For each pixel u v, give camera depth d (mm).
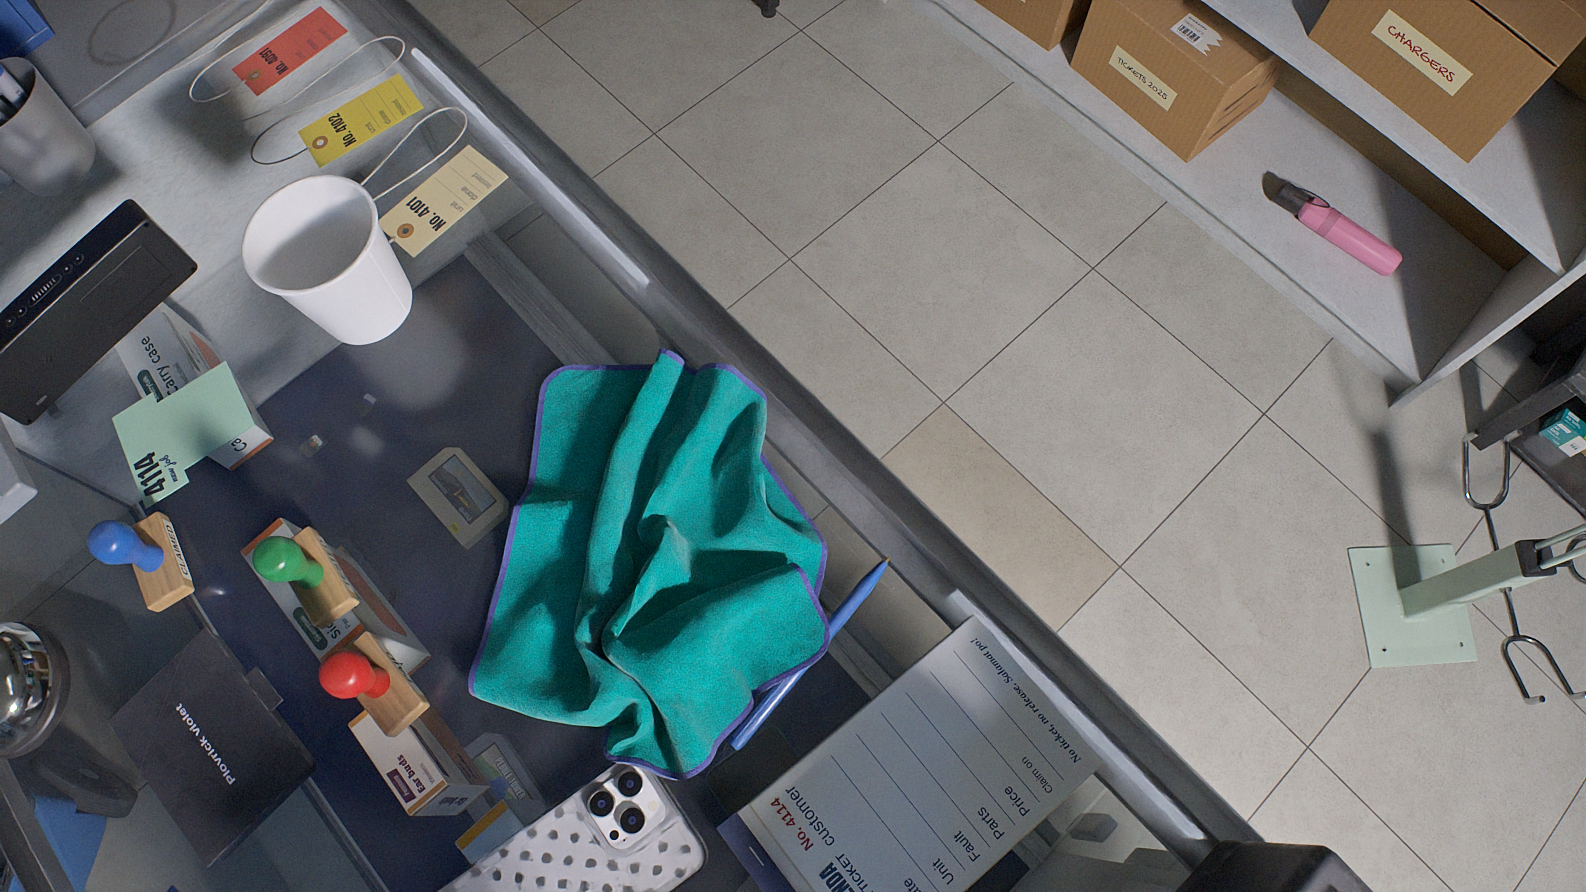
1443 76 1177
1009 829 488
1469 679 1414
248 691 513
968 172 1782
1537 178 1222
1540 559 1172
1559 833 1318
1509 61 1088
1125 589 1480
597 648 524
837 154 1801
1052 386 1613
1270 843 430
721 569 550
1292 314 1661
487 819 641
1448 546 1490
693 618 510
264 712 509
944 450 1572
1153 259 1705
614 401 590
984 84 1861
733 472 556
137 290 603
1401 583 1469
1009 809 492
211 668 518
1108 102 1717
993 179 1775
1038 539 1513
